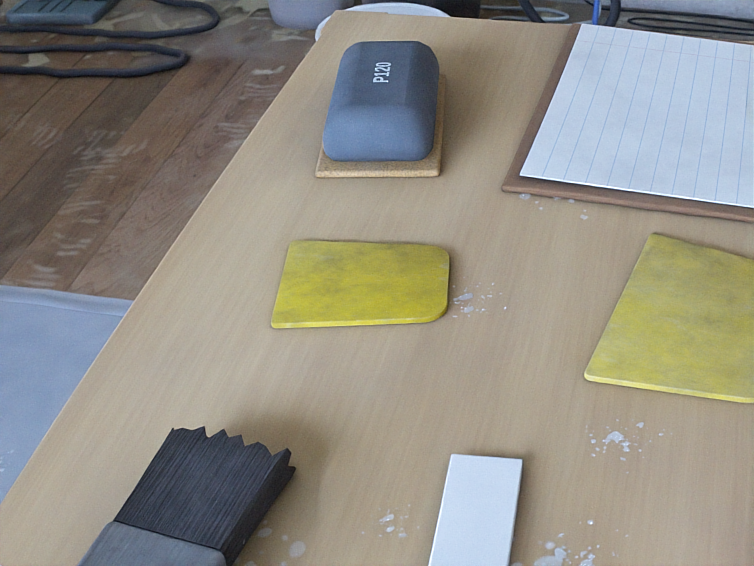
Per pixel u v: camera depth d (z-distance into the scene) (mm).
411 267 595
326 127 673
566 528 454
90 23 3076
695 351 531
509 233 621
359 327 563
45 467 495
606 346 538
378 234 626
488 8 2990
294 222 640
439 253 604
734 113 707
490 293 580
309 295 581
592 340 546
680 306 558
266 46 2881
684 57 772
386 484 479
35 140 2562
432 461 489
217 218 647
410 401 519
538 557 443
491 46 809
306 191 665
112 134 2559
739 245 602
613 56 776
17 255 2192
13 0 3282
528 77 767
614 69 760
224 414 518
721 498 461
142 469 492
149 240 2206
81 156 2488
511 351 543
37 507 475
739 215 618
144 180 2386
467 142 701
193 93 2694
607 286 580
